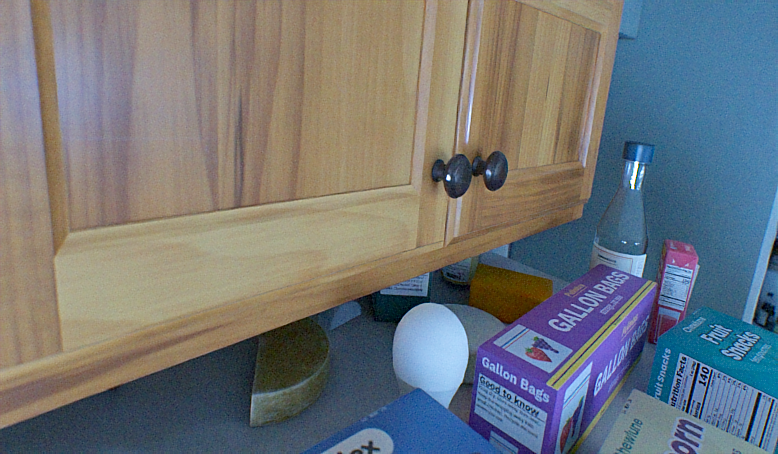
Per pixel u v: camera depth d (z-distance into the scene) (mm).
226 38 246
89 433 351
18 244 193
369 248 352
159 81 226
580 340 377
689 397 431
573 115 590
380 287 403
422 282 548
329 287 358
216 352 464
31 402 226
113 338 230
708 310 519
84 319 217
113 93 213
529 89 494
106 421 364
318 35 287
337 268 332
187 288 252
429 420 293
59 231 205
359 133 330
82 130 207
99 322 222
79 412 370
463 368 331
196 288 255
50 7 190
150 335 247
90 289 217
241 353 467
